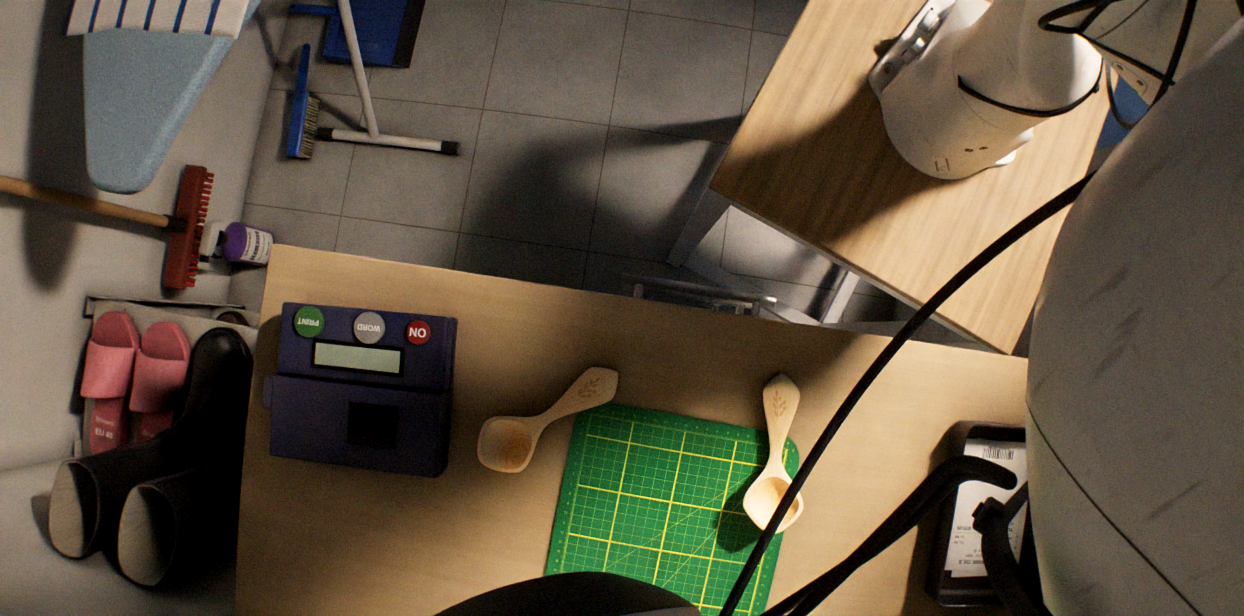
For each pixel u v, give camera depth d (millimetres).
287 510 649
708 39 1579
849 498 649
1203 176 75
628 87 1575
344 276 657
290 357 615
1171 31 320
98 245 1070
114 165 683
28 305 907
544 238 1562
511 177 1567
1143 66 360
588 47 1578
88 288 1057
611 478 647
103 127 685
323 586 646
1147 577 75
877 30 705
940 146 645
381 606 645
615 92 1574
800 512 617
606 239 1562
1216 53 85
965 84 547
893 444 651
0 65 753
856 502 649
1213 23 274
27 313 906
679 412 653
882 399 653
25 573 602
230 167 1478
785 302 1557
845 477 650
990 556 107
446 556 647
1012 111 515
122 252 1143
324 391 607
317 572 647
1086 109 703
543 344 655
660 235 1562
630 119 1572
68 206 974
